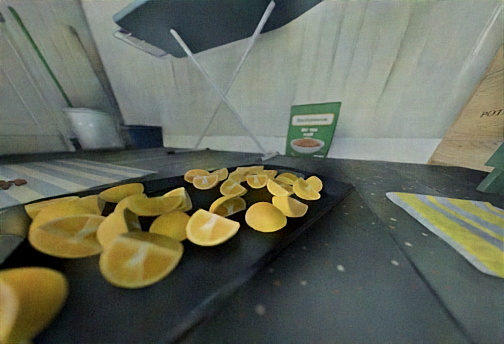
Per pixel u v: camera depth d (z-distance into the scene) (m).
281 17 0.625
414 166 0.617
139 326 0.090
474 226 0.182
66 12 1.156
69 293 0.108
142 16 0.629
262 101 0.901
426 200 0.254
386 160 0.738
